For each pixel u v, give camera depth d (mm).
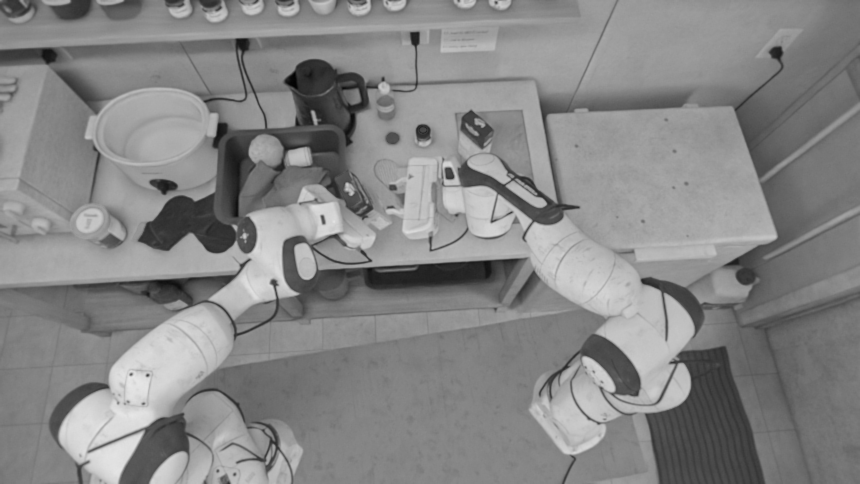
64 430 735
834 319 1858
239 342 2197
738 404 2119
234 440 1031
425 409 1414
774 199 1999
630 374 768
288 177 1300
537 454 1376
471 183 994
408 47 1473
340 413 1407
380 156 1508
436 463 1364
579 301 832
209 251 1391
